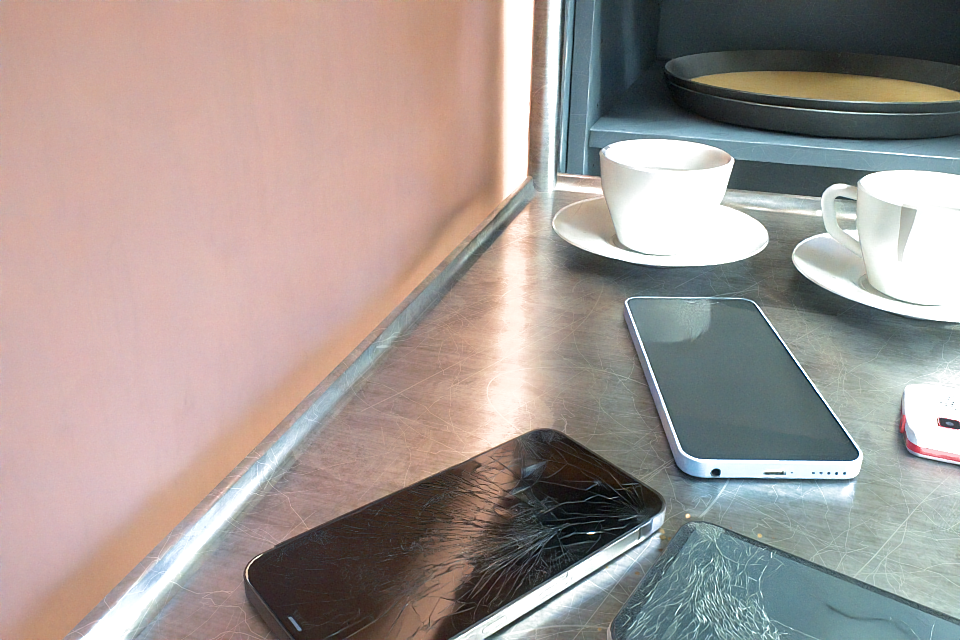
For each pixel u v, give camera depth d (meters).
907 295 0.487
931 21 1.162
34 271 0.267
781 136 0.818
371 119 0.488
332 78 0.437
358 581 0.276
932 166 0.756
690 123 0.868
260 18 0.367
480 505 0.314
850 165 0.777
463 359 0.437
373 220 0.511
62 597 0.300
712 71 1.068
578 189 0.713
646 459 0.357
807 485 0.341
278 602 0.267
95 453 0.306
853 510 0.327
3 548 0.271
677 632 0.259
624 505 0.316
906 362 0.438
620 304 0.502
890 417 0.389
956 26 1.155
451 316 0.484
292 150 0.408
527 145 0.844
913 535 0.314
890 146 0.785
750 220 0.591
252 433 0.410
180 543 0.292
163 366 0.337
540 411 0.391
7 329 0.260
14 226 0.257
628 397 0.403
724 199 0.680
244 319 0.389
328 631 0.257
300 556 0.287
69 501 0.297
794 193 1.313
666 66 0.977
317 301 0.456
